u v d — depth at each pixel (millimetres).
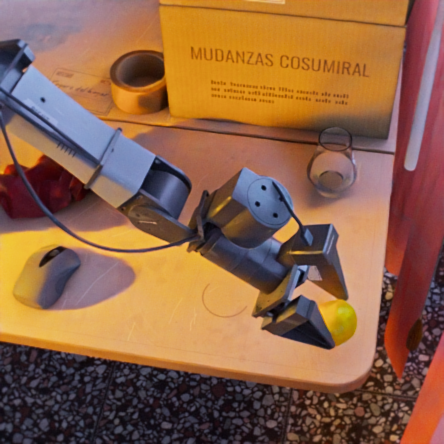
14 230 1222
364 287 1150
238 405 1862
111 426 1838
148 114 1353
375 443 1798
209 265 1178
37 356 1946
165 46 1232
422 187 1442
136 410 1860
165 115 1351
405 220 1859
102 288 1159
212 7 1161
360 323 1117
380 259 1177
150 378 1907
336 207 1232
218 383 1896
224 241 953
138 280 1166
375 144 1303
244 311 1132
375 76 1210
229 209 901
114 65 1353
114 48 1451
